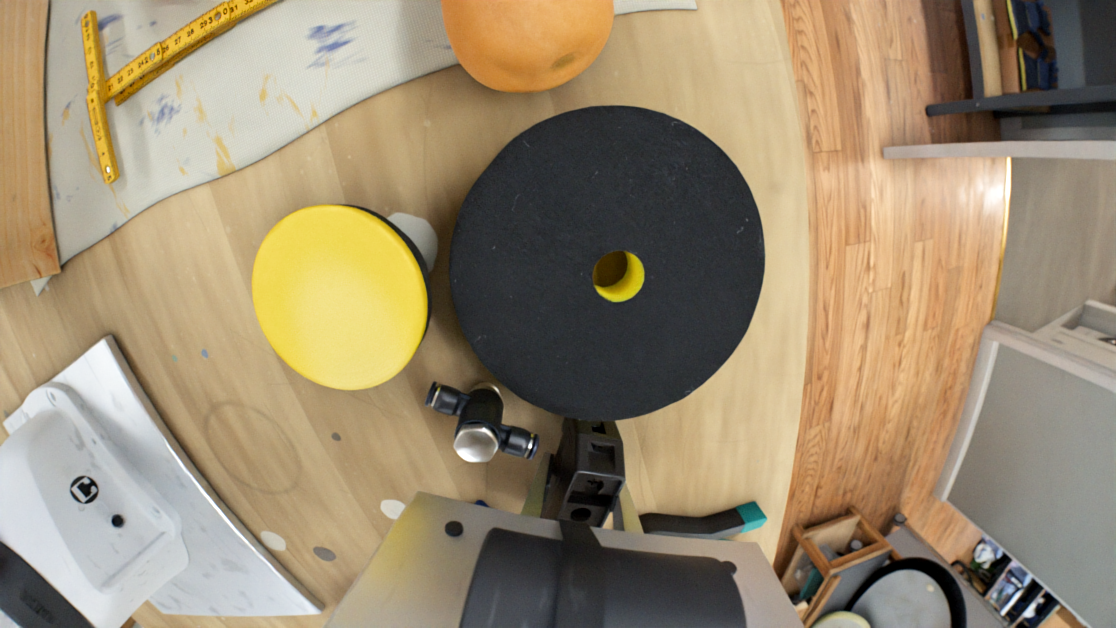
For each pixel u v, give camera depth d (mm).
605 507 185
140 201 159
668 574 79
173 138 151
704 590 74
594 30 115
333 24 146
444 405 182
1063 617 1145
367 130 165
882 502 1580
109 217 158
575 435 189
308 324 142
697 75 168
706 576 79
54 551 126
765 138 179
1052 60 613
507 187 150
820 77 933
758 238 164
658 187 154
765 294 206
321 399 207
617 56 163
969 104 792
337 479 226
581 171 151
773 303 209
